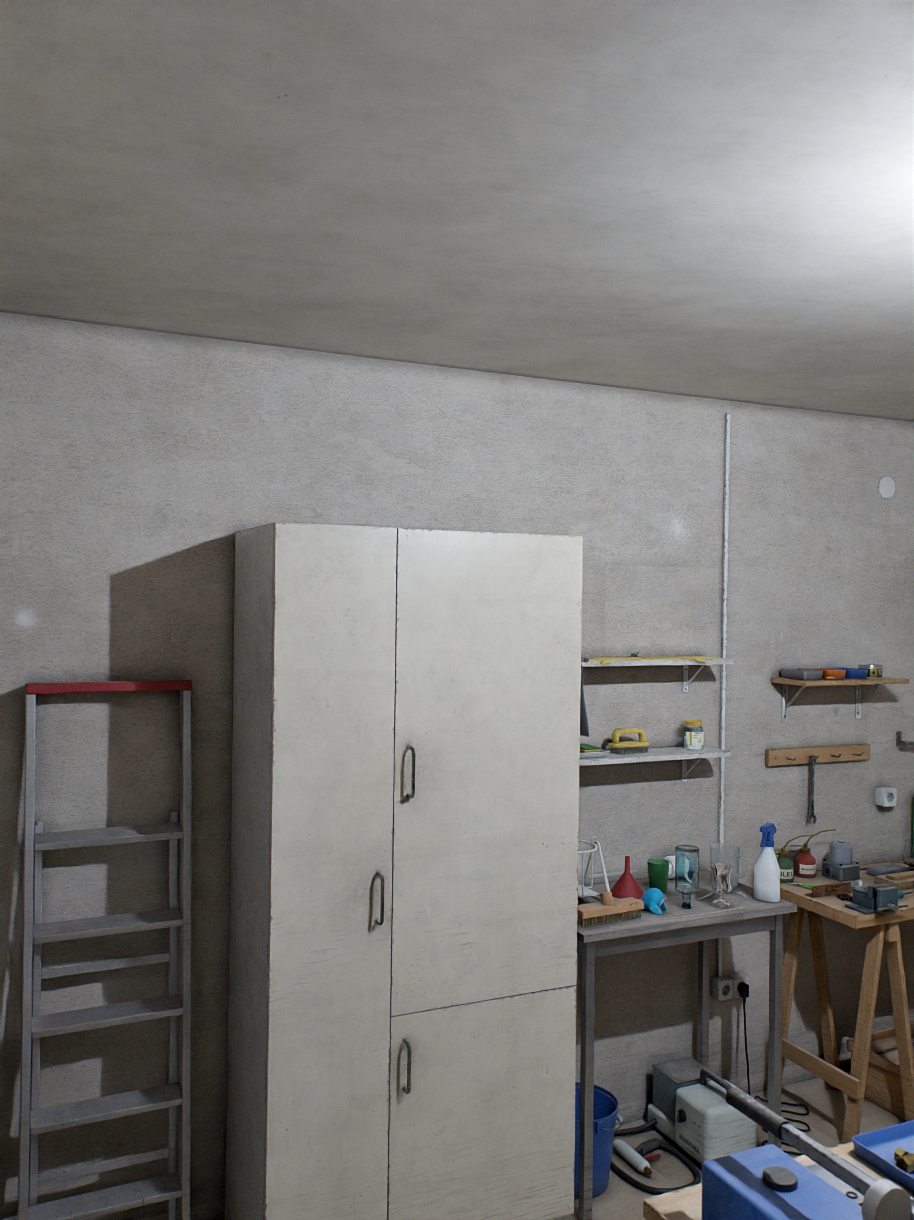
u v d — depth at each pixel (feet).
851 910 11.168
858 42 4.458
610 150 5.516
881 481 13.241
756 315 8.608
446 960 9.074
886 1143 6.339
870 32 4.381
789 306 8.343
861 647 13.158
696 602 12.042
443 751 9.031
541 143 5.442
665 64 4.643
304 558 8.468
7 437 8.885
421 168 5.773
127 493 9.308
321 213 6.465
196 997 9.644
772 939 10.839
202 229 6.782
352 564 8.646
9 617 8.912
